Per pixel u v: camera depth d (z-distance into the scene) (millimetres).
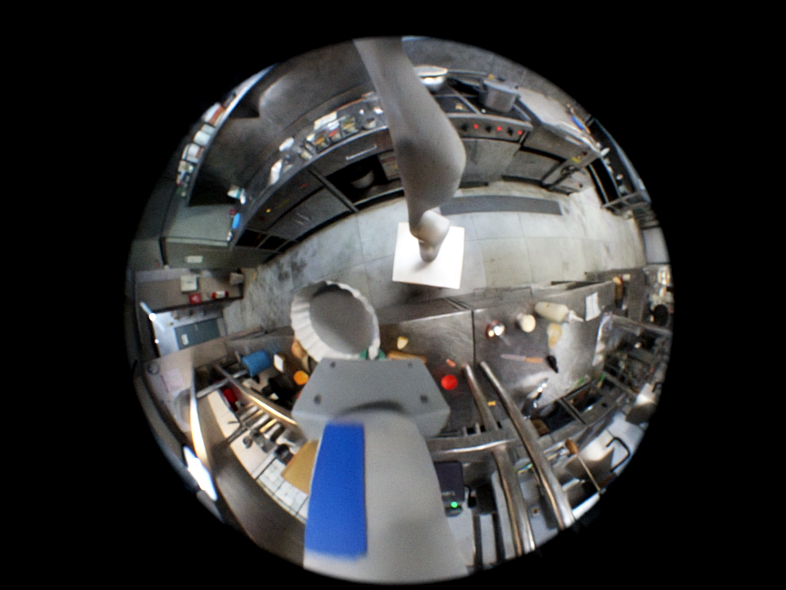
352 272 1428
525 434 150
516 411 216
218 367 660
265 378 904
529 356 439
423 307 823
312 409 73
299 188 660
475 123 296
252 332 1793
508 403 252
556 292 411
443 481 137
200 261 596
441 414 82
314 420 68
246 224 675
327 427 51
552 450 433
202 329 1899
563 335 381
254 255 1262
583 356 348
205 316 2043
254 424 267
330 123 370
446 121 52
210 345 941
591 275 762
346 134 387
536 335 420
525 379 456
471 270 1192
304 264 1544
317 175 612
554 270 955
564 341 382
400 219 1234
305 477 142
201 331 1851
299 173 517
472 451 169
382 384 112
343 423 61
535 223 918
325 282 164
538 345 422
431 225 297
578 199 577
